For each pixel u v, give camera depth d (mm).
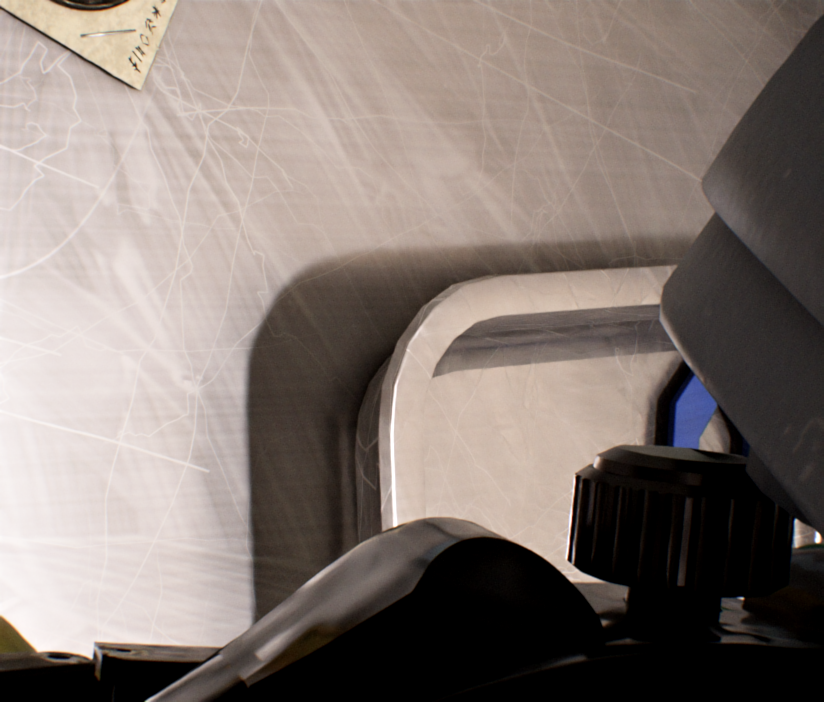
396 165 462
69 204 413
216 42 433
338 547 454
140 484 424
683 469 51
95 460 418
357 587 51
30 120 408
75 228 414
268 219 442
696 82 517
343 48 452
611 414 497
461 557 50
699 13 517
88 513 417
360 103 455
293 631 52
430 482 464
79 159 414
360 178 456
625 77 503
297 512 447
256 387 441
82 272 415
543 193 488
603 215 499
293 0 444
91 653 418
